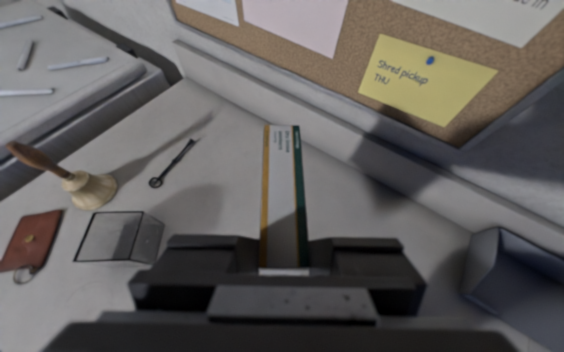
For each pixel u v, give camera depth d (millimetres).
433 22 235
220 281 57
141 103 604
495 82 242
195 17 434
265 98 484
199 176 459
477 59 237
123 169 459
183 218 412
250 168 474
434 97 289
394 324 52
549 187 301
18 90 468
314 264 120
